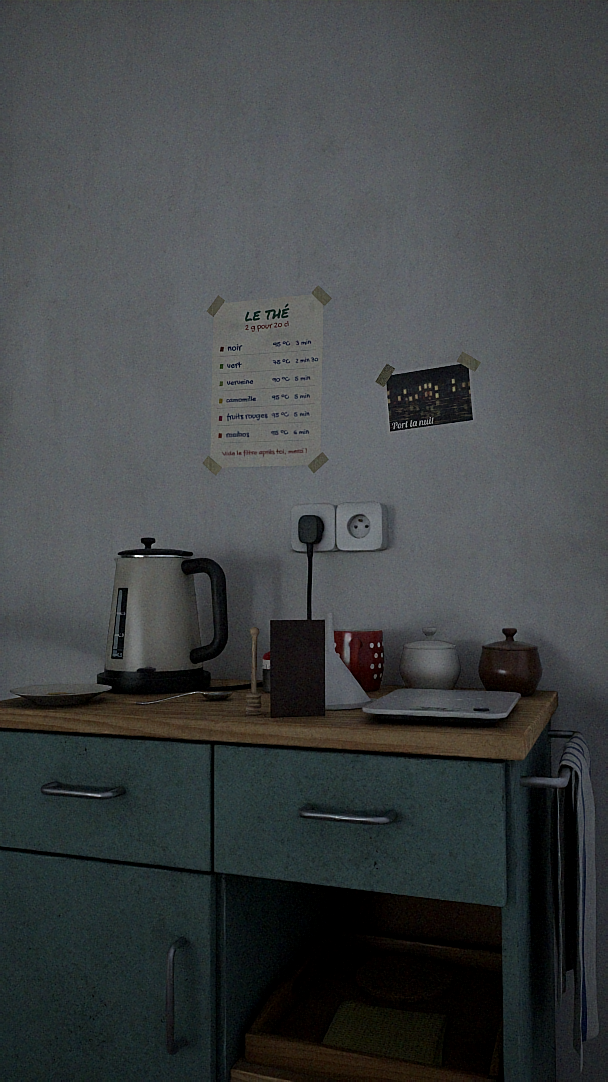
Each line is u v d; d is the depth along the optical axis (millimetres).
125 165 1679
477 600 1417
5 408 1756
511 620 1397
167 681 1348
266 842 1051
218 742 1101
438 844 980
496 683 1288
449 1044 1128
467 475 1430
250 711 1119
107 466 1668
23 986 1163
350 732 1017
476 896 963
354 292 1509
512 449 1406
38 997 1154
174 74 1649
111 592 1655
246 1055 1103
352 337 1507
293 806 1041
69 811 1148
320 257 1533
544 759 1267
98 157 1701
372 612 1477
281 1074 1077
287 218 1558
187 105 1637
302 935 1333
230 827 1068
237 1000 1115
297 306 1544
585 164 1383
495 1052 1044
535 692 1343
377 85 1508
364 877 1008
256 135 1585
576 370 1376
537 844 1161
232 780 1069
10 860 1178
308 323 1536
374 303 1496
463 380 1437
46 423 1720
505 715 1004
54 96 1743
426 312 1464
